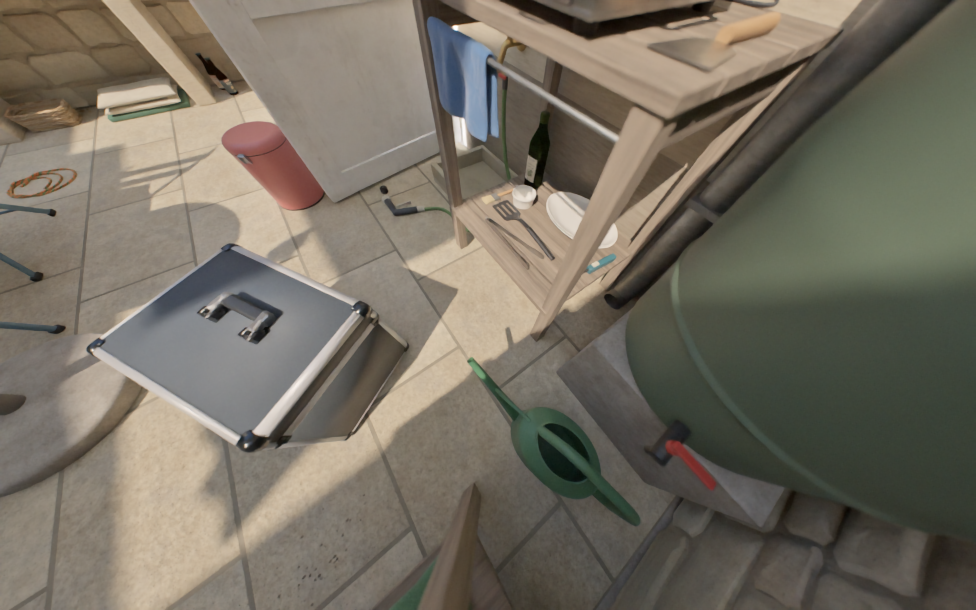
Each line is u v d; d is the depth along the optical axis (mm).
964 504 182
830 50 401
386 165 1280
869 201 179
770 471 325
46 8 1288
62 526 611
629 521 484
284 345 515
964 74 150
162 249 1040
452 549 335
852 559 376
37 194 1149
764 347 253
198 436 719
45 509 625
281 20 757
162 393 458
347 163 1149
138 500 643
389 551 619
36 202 1135
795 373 233
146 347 498
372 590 584
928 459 181
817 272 206
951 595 294
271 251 1063
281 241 1093
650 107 244
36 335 838
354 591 582
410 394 805
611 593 607
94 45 1422
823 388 217
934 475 184
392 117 1167
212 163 1337
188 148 1392
